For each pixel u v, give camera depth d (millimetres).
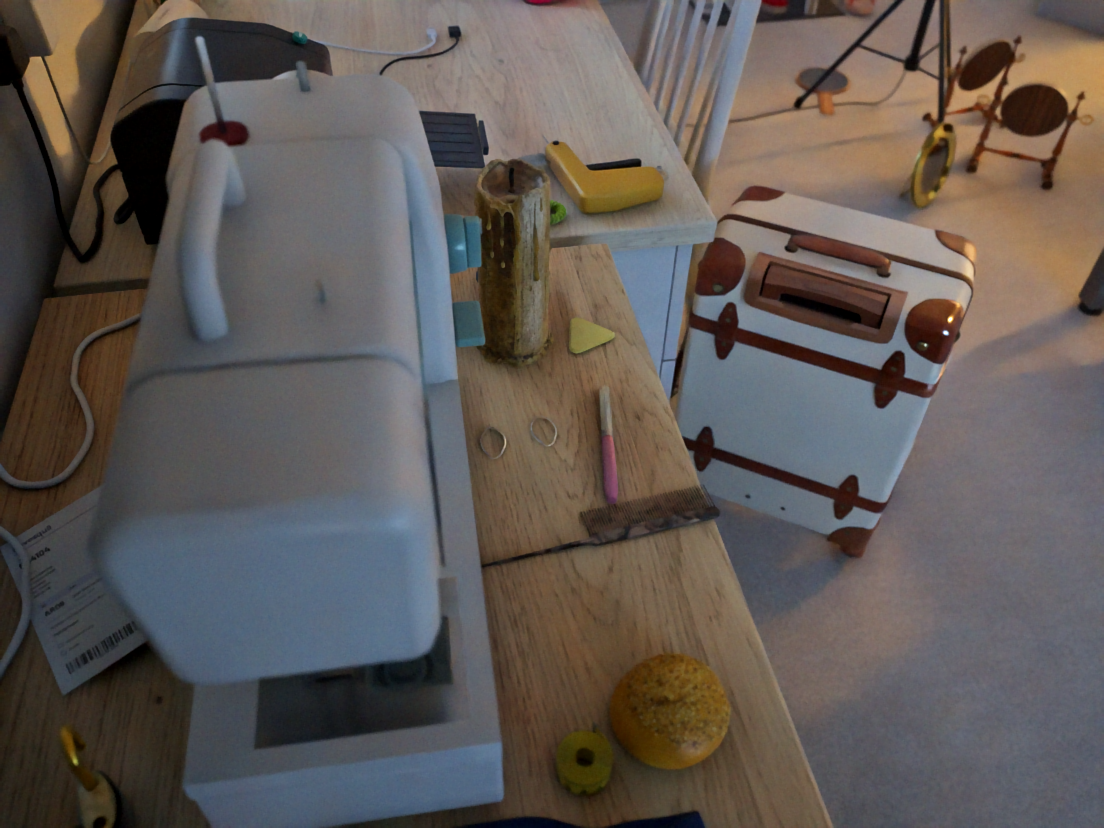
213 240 420
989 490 1730
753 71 2893
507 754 590
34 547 689
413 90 1220
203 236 413
